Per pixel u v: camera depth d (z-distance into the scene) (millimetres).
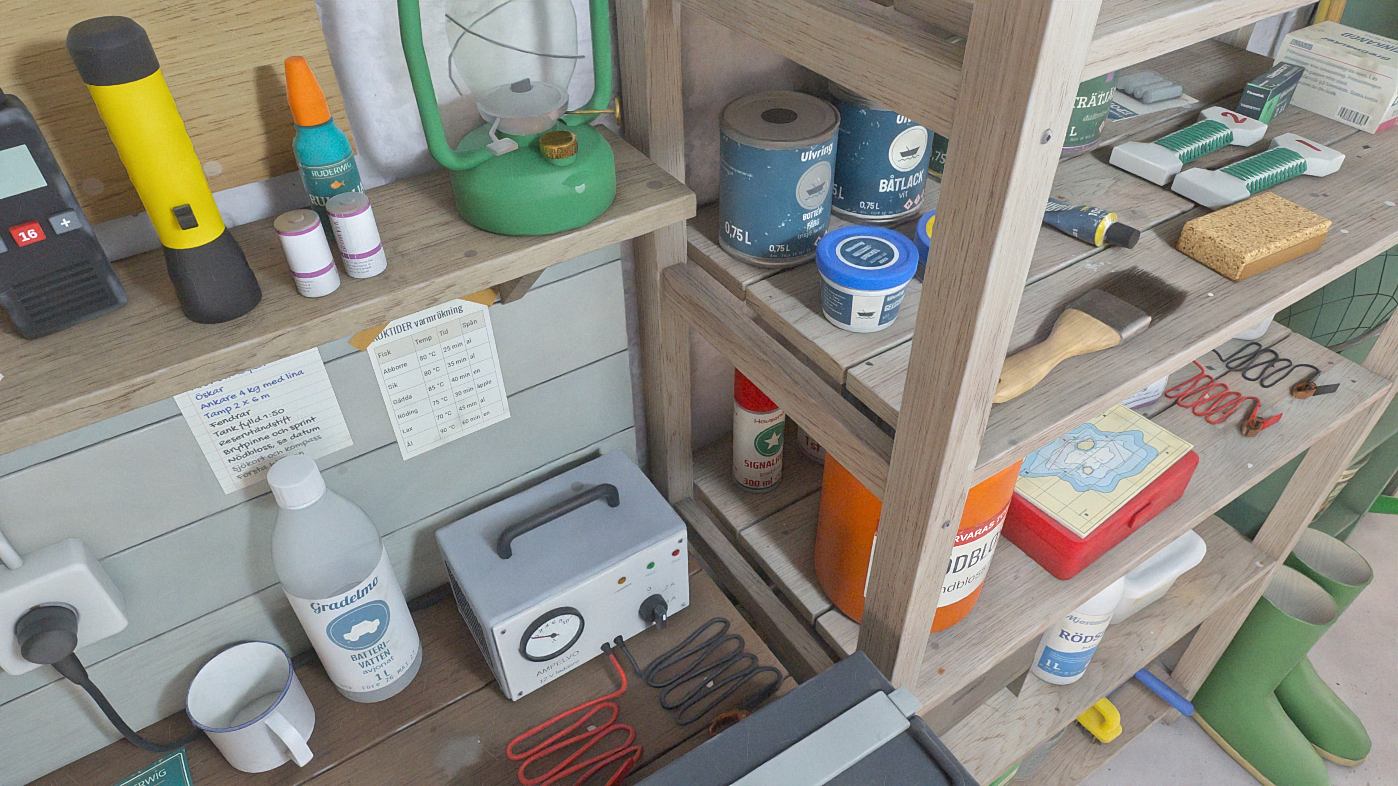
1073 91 416
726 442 1071
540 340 820
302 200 655
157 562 728
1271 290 739
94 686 697
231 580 779
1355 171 889
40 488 641
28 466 629
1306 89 990
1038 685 1219
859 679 654
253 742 753
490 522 826
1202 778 1624
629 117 745
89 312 541
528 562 790
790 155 707
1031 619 878
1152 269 765
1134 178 886
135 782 778
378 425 773
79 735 781
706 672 851
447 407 803
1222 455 1041
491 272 595
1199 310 719
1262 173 842
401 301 569
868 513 771
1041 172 439
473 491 880
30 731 751
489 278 596
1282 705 1663
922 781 597
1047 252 787
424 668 859
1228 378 1144
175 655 791
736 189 743
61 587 658
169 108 473
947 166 461
